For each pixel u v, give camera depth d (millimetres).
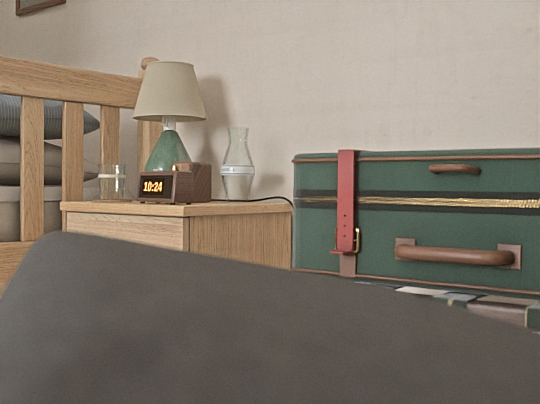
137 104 1777
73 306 181
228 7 1888
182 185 1500
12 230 1703
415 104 1548
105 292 206
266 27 1807
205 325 179
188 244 1452
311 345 182
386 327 242
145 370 135
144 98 1755
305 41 1731
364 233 1011
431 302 412
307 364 163
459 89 1483
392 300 370
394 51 1578
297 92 1749
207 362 147
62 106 1781
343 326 223
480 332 288
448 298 913
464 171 915
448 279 931
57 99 1749
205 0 1941
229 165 1662
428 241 949
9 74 1633
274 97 1795
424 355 201
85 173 1919
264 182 1820
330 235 1048
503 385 184
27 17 2496
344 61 1661
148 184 1558
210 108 1936
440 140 1512
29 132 1690
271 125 1802
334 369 163
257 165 1834
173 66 1758
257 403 131
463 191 915
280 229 1709
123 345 145
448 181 929
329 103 1690
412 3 1547
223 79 1904
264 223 1656
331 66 1684
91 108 2268
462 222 918
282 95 1779
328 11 1687
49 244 391
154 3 2072
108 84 1875
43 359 130
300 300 275
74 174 1802
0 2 2610
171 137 1797
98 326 159
